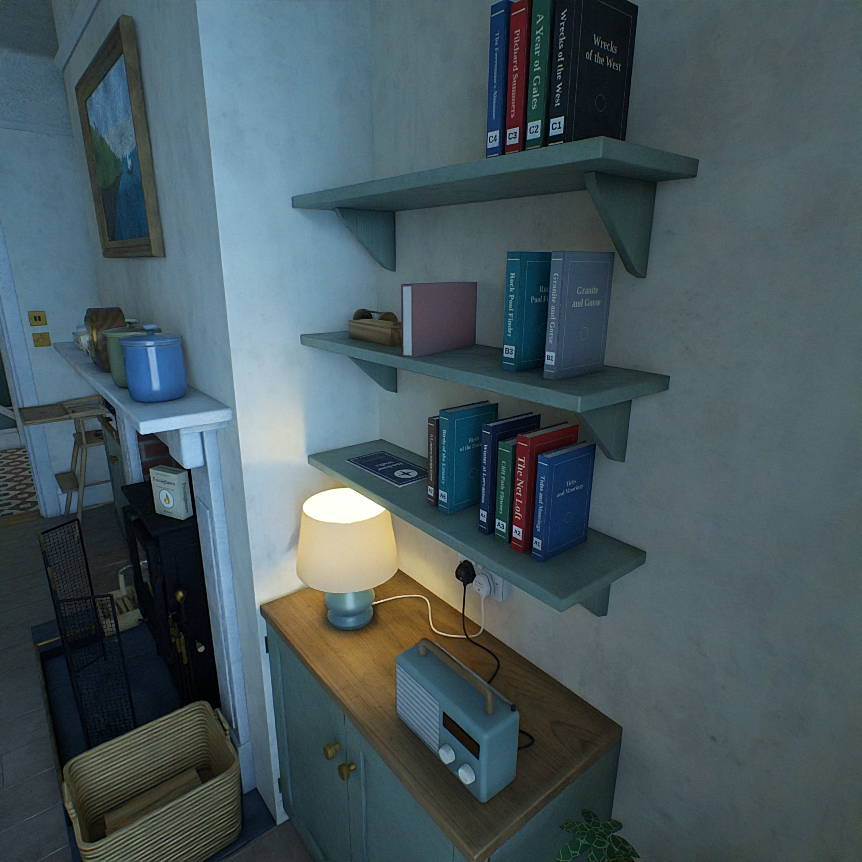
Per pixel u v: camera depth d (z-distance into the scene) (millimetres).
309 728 1365
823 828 813
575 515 952
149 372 1326
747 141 732
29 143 3190
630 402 927
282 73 1191
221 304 1251
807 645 785
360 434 1538
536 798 925
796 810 839
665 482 911
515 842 901
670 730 990
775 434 768
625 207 796
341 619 1348
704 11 744
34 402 3475
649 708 1017
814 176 682
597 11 719
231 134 1156
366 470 1319
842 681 758
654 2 791
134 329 1476
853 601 731
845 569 731
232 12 1106
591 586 864
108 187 1847
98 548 3289
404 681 1035
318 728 1316
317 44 1223
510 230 1072
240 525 1433
